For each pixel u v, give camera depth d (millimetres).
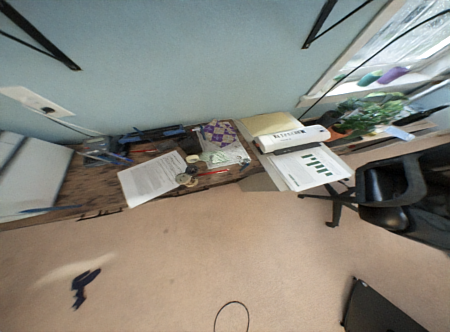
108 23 223
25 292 734
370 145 1008
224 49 307
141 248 850
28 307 700
